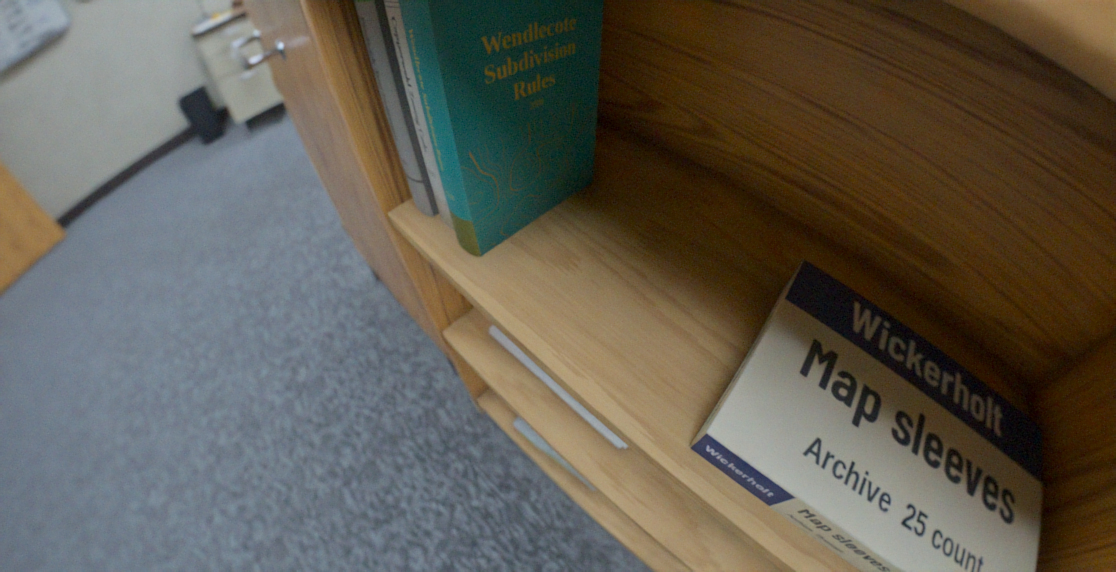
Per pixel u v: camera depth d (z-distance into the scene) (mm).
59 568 461
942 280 304
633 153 481
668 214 406
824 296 287
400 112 302
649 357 298
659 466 250
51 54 978
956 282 292
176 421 830
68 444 701
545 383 558
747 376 244
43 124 1110
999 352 279
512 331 313
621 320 320
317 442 849
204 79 1884
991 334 280
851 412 223
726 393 256
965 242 268
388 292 1159
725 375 288
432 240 378
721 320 320
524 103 292
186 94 1792
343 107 301
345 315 1101
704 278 350
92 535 559
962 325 305
